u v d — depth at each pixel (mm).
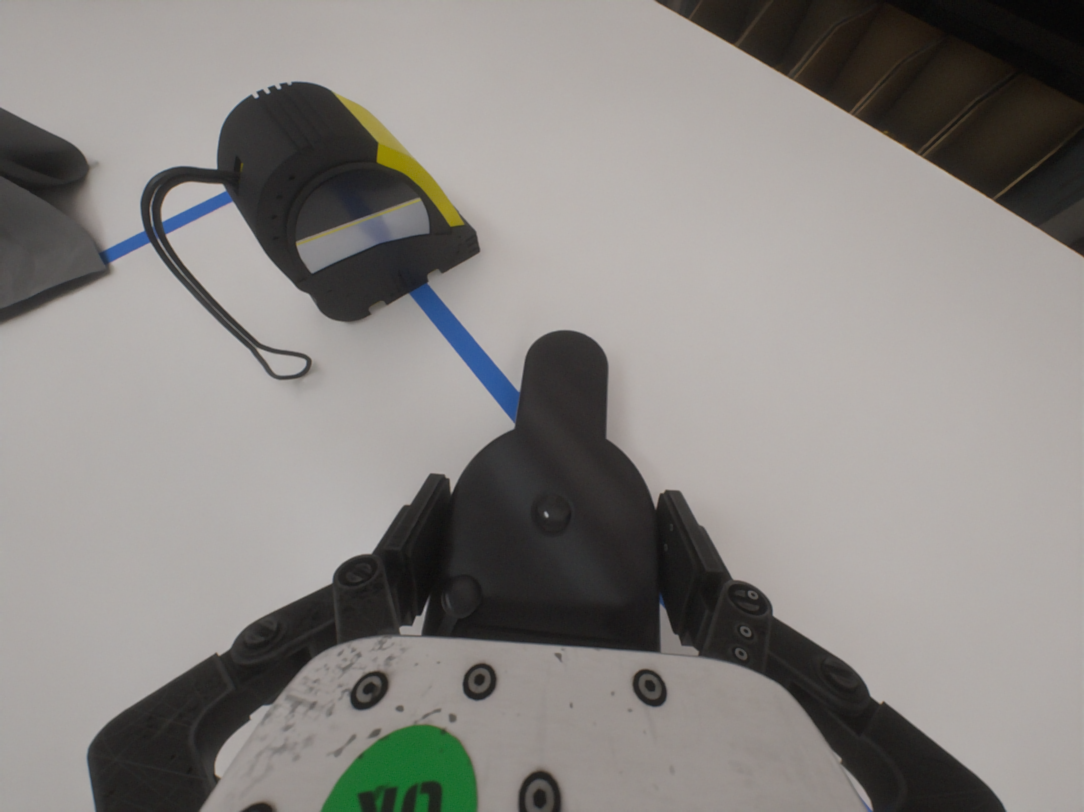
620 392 176
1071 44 470
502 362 181
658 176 232
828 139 250
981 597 146
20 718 125
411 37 287
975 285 205
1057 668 137
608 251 209
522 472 133
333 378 176
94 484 156
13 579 142
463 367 180
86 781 120
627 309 194
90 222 210
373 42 283
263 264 201
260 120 123
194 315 188
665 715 57
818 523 156
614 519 127
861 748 69
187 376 175
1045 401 179
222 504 154
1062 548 153
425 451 164
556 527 124
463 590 112
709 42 292
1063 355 189
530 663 65
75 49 276
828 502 159
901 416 175
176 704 67
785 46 684
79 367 176
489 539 123
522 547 122
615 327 190
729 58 284
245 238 208
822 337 190
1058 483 164
